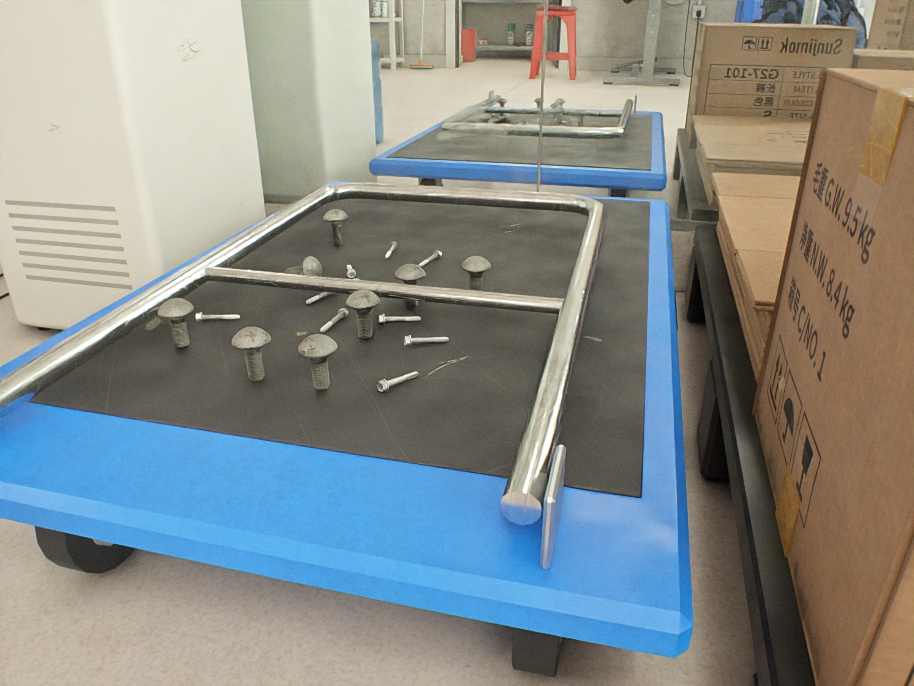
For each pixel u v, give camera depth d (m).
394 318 0.691
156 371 0.605
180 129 1.021
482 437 0.511
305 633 0.589
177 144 1.019
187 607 0.614
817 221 0.479
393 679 0.548
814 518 0.413
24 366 0.535
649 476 0.470
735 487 0.563
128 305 0.640
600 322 0.693
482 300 0.666
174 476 0.473
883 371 0.330
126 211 0.982
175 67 0.993
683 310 1.207
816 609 0.395
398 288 0.686
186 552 0.435
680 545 0.412
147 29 0.927
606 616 0.370
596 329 0.678
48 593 0.628
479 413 0.541
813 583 0.404
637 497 0.450
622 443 0.502
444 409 0.546
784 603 0.435
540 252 0.889
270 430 0.520
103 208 0.989
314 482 0.467
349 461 0.488
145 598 0.624
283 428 0.523
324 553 0.410
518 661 0.508
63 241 1.034
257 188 1.251
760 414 0.611
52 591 0.630
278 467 0.482
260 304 0.740
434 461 0.484
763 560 0.469
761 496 0.531
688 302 1.158
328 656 0.568
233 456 0.494
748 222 0.870
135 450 0.501
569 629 0.379
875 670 0.319
